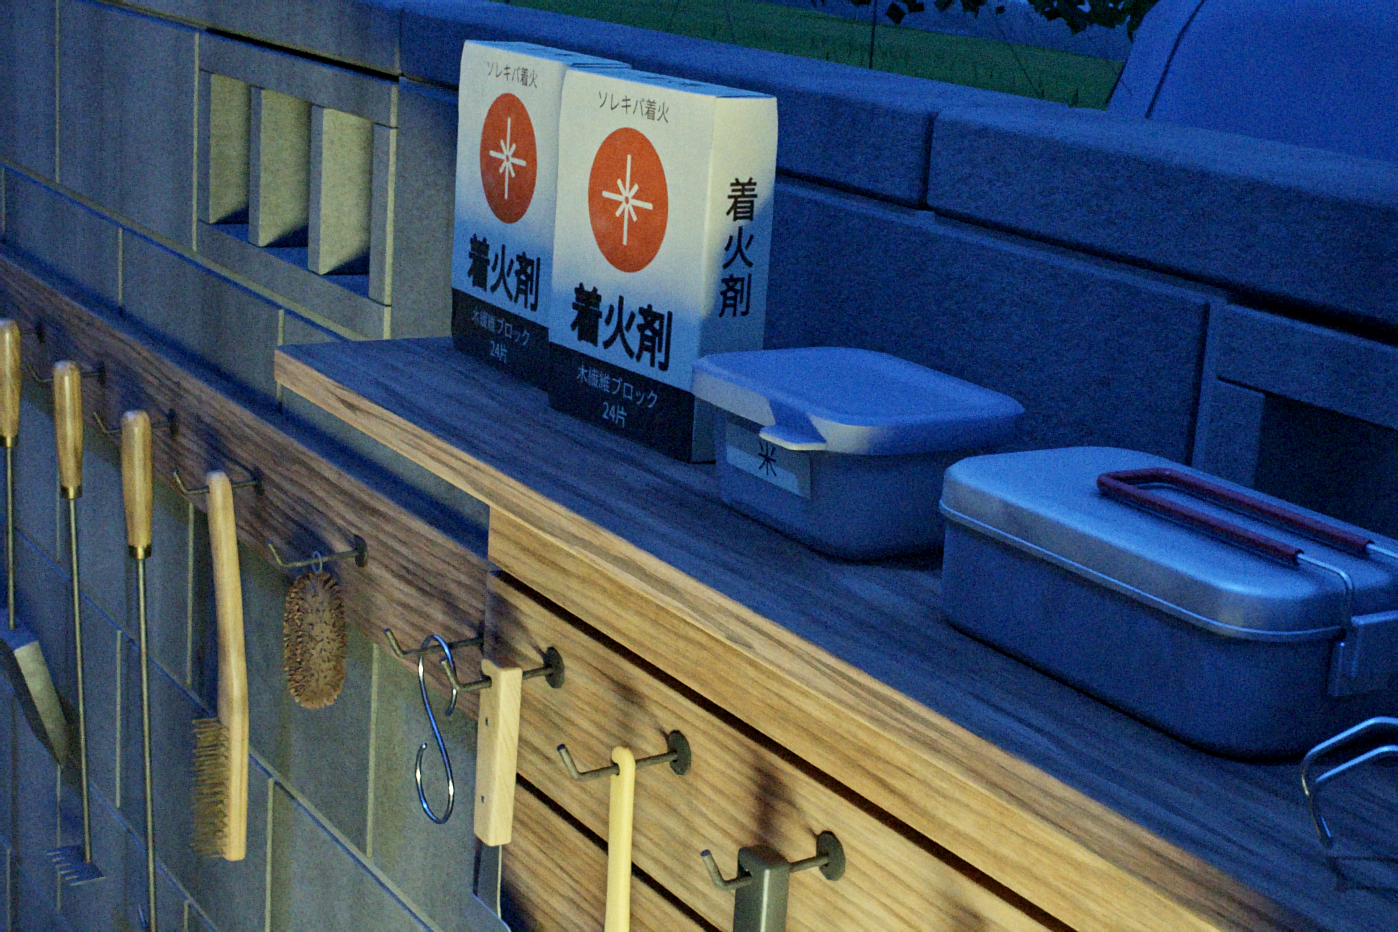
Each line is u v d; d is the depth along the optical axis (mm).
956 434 900
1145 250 958
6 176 2446
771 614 839
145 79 2036
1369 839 670
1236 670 714
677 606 891
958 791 968
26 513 2472
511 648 1320
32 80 2337
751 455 947
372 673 1694
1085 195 988
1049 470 831
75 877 2204
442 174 1531
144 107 2043
